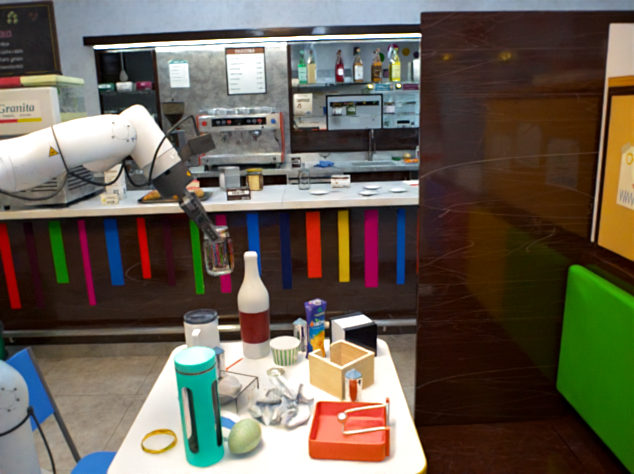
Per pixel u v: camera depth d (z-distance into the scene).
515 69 1.349
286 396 1.158
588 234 1.464
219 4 4.664
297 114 4.778
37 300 2.988
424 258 1.475
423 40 1.329
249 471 0.950
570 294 1.456
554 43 1.334
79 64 4.772
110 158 0.902
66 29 4.692
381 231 2.921
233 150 4.673
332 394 1.197
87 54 4.751
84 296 2.992
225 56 4.748
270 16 4.698
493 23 1.320
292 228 2.910
